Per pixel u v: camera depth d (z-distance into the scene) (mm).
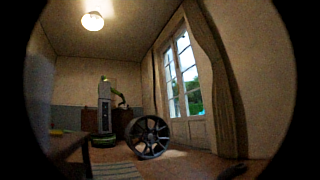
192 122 1624
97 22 1748
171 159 1149
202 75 1369
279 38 547
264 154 574
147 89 3211
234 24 940
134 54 3486
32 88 169
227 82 953
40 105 187
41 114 186
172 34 2243
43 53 1911
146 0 1759
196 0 1453
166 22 2347
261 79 718
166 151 1489
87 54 3081
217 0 1101
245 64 860
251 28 776
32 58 174
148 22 2299
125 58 3649
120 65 3658
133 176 764
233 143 815
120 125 2683
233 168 558
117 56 3467
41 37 1676
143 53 3491
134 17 2114
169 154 1340
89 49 2873
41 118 183
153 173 829
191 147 1519
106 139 1780
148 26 2417
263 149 597
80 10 1639
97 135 1744
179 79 1988
